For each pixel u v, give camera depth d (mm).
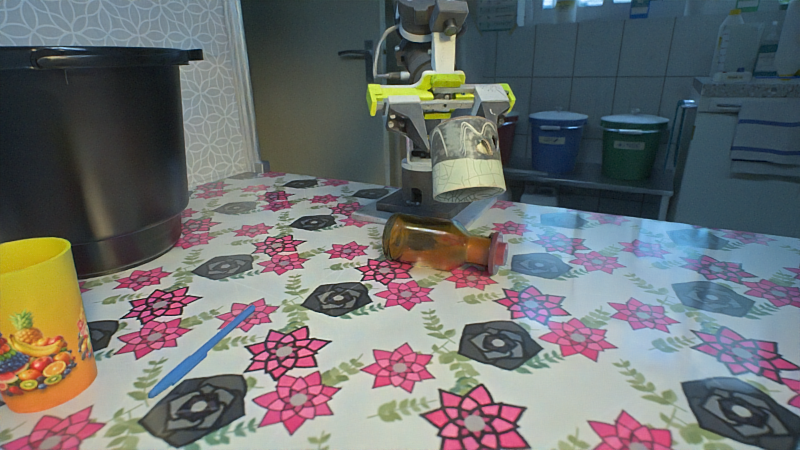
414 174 748
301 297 519
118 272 592
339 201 875
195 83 974
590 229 703
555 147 1990
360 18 1732
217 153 1052
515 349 417
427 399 358
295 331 453
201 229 742
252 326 463
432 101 533
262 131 2158
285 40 1927
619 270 566
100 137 506
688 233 678
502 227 720
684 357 400
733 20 1712
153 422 341
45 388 350
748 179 1461
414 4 512
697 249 622
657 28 1930
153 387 367
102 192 527
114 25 811
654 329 442
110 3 799
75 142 493
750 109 1332
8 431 336
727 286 521
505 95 536
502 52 2293
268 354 418
